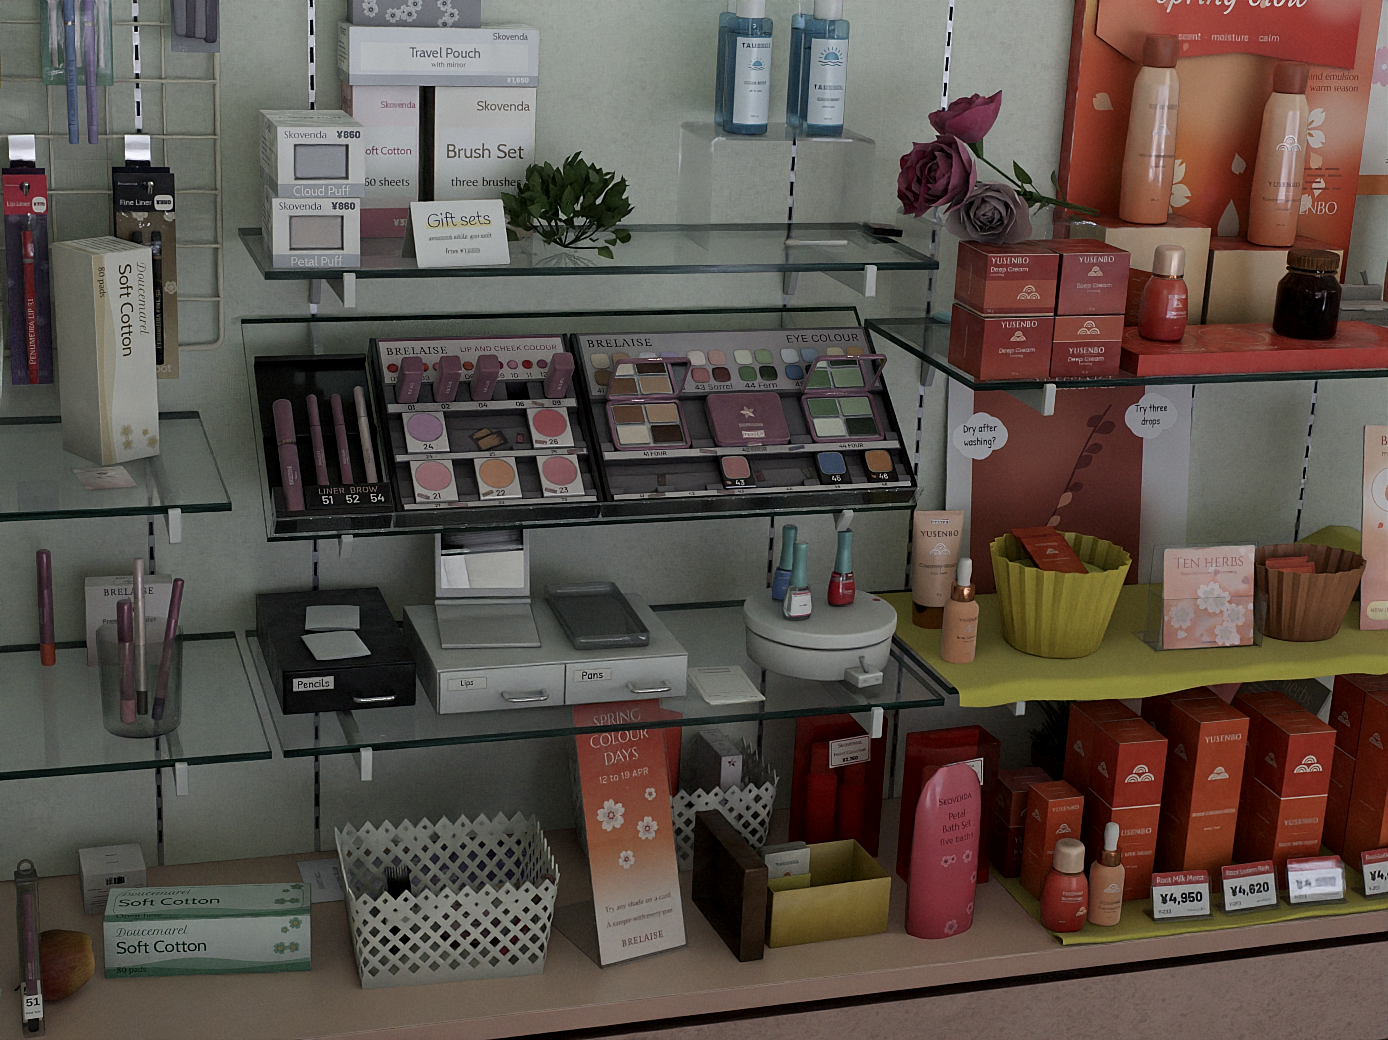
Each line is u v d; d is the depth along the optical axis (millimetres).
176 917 1981
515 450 1998
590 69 2091
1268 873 2221
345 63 1968
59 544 2074
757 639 2100
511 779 2289
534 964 2021
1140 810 2192
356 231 1865
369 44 1951
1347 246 2356
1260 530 2477
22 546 2064
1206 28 2230
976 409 2313
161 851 2197
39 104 1952
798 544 2074
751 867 2041
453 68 1981
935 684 2409
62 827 2158
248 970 2004
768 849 2127
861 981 2059
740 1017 2054
